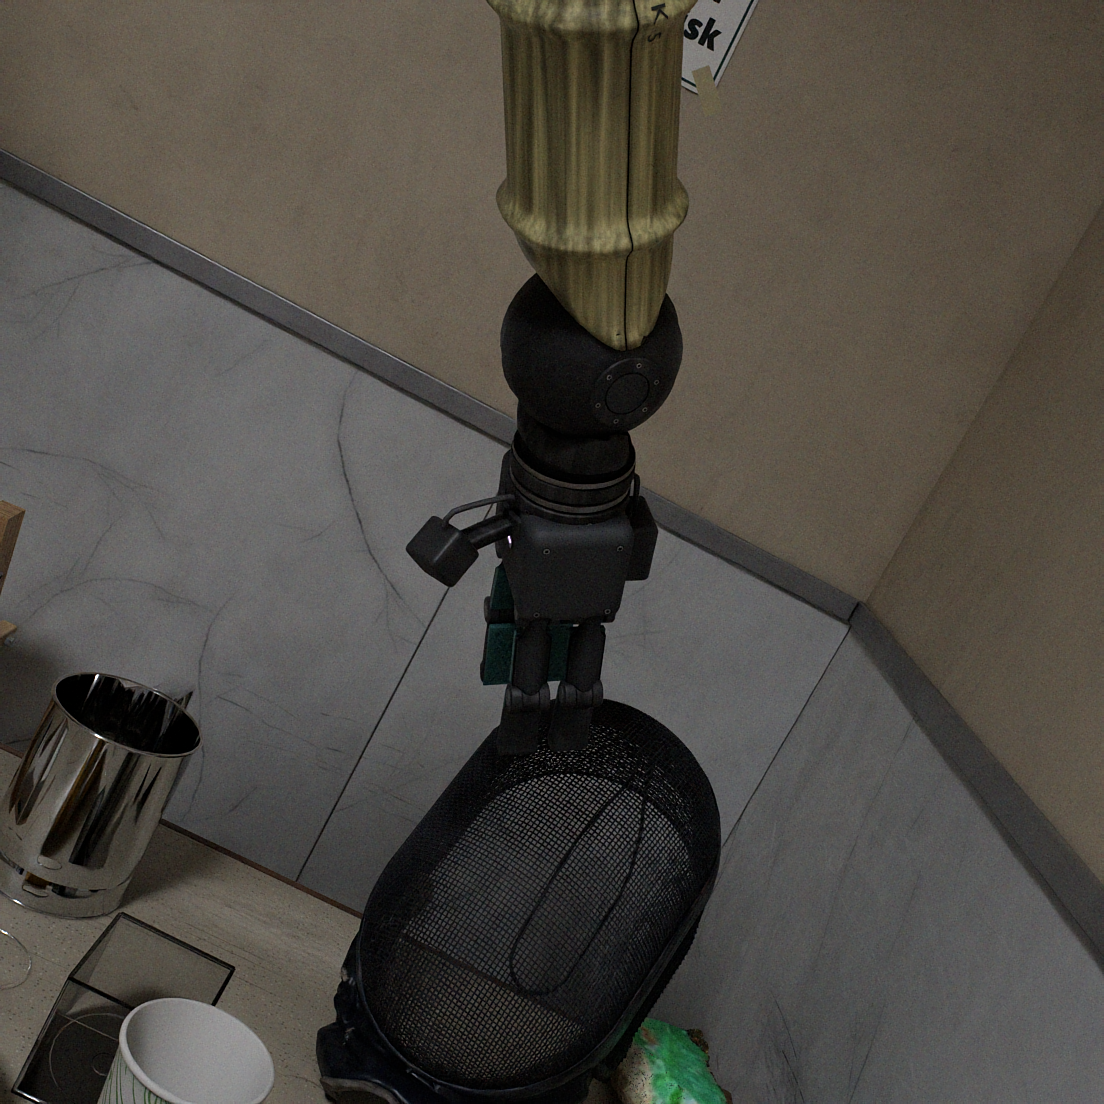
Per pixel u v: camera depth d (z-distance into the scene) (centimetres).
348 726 151.6
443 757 152.3
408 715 151.3
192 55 136.9
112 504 146.4
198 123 138.3
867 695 134.5
